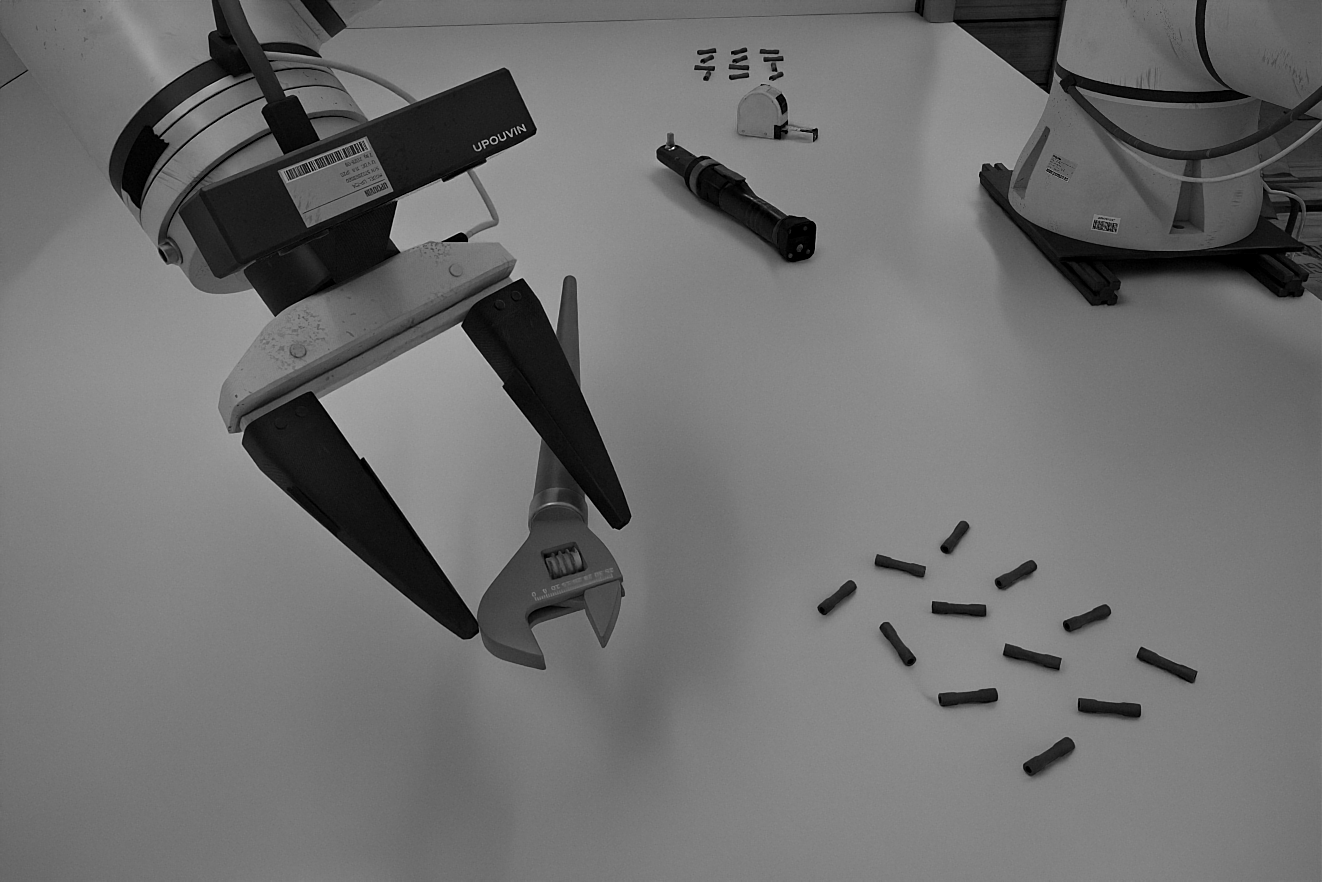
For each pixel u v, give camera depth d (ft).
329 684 1.740
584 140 4.013
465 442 2.325
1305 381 2.490
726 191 3.294
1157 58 2.723
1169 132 2.800
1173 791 1.545
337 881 1.442
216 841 1.497
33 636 1.843
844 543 2.022
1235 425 2.340
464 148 1.306
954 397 2.453
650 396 2.474
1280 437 2.299
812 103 4.364
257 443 1.363
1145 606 1.867
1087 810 1.520
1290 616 1.842
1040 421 2.364
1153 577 1.930
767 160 3.802
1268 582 1.915
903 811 1.523
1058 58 2.991
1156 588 1.906
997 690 1.710
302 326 1.405
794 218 3.055
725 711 1.681
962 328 2.731
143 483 2.214
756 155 3.848
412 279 1.490
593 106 4.371
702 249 3.164
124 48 1.370
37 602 1.915
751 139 3.997
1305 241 8.242
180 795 1.563
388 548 1.381
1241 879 1.427
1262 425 2.339
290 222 1.184
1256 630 1.815
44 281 3.040
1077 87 2.900
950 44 5.128
